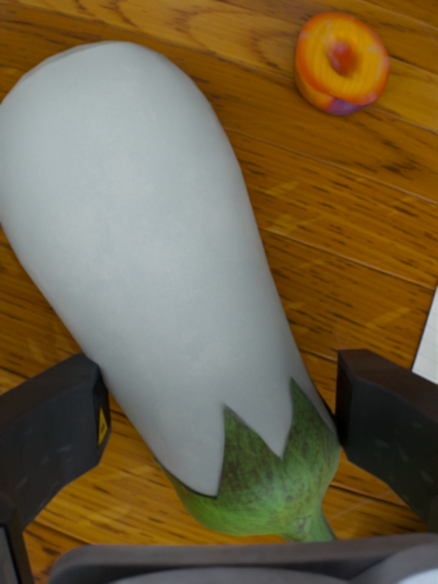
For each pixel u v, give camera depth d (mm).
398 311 201
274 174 221
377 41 235
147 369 129
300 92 229
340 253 209
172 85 137
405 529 168
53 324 183
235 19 259
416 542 53
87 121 125
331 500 170
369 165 229
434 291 207
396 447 119
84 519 159
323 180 222
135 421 140
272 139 228
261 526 129
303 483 126
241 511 125
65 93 127
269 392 130
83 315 134
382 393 122
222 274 132
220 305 130
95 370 137
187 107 138
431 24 280
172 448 132
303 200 217
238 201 143
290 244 208
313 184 221
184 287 128
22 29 241
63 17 247
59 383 127
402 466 117
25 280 189
